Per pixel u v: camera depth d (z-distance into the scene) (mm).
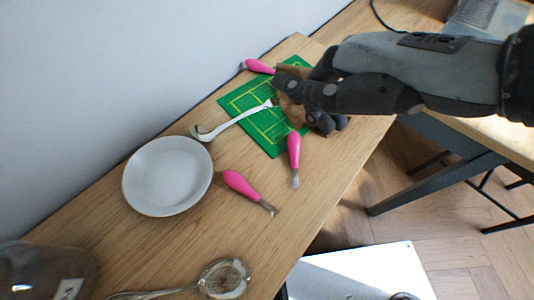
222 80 493
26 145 266
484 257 1088
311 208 357
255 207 353
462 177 671
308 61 530
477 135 539
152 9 284
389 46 168
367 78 172
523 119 128
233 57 475
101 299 285
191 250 318
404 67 157
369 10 765
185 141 381
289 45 556
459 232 1141
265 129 423
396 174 1285
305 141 419
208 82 460
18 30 203
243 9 411
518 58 120
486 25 726
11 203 293
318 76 220
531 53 115
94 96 294
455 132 607
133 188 342
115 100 321
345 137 428
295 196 365
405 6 791
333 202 363
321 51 551
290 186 373
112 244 317
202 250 319
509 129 537
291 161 382
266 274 308
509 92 126
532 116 123
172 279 300
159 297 282
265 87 476
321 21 720
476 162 613
